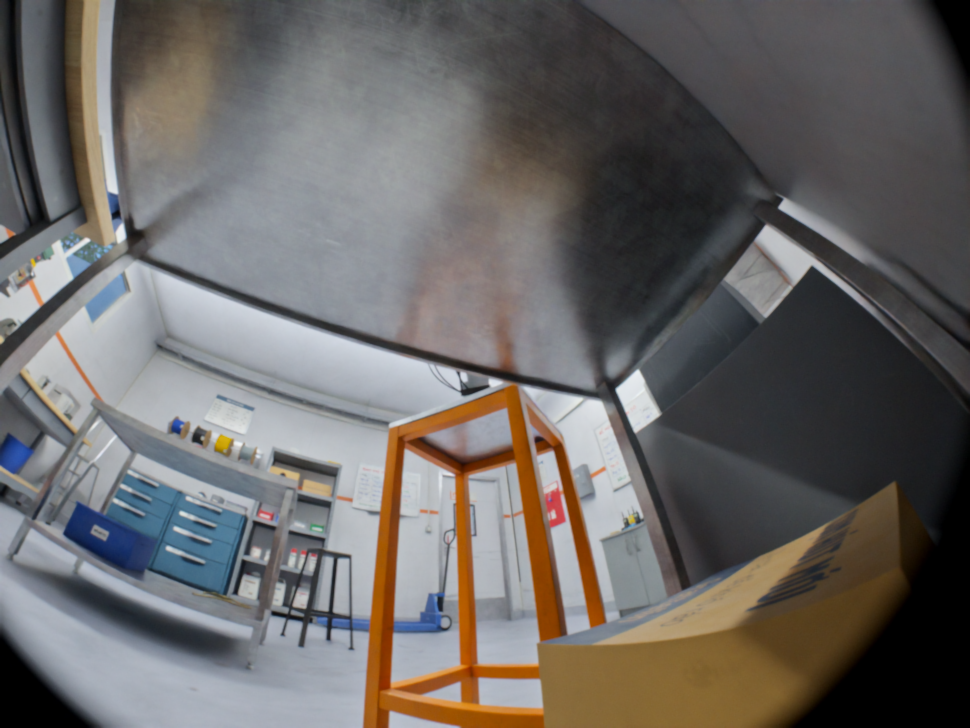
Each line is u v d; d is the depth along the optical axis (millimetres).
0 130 201
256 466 3146
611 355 644
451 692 607
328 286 523
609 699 84
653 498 451
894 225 144
